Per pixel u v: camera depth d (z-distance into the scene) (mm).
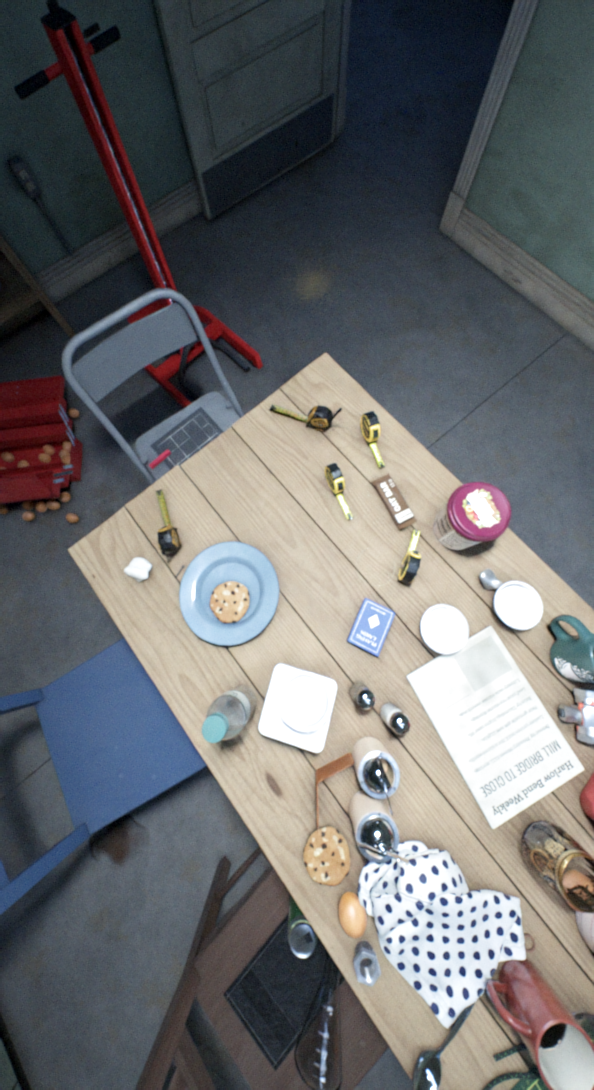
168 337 967
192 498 757
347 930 524
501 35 2311
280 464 768
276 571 708
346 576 699
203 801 1266
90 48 865
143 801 871
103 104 903
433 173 2017
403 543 712
